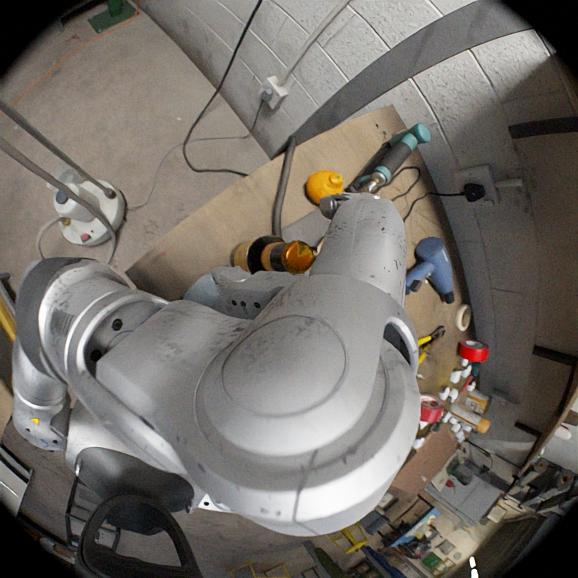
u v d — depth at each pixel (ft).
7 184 2.064
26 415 0.366
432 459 3.126
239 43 1.975
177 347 0.199
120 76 2.680
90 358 0.229
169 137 3.443
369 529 6.351
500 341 2.491
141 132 3.208
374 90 1.733
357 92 1.889
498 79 0.783
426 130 1.261
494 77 0.797
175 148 3.532
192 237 1.273
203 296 1.261
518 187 1.280
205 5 1.699
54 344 0.211
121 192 3.290
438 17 0.687
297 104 2.645
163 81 3.103
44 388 0.389
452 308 2.407
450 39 0.795
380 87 1.658
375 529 6.273
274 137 3.617
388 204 0.357
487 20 0.419
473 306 2.657
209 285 1.332
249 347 0.164
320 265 0.300
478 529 7.819
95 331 0.234
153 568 0.234
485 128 1.200
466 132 1.377
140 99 3.024
